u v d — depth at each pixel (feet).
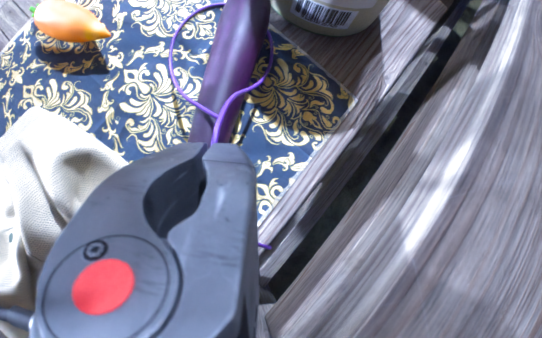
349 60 0.978
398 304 0.358
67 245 0.249
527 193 0.417
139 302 0.208
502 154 0.414
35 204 0.692
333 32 0.944
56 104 0.808
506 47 0.497
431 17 1.071
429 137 1.052
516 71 0.446
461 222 0.386
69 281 0.215
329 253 1.099
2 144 0.745
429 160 1.041
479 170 0.401
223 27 0.782
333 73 0.962
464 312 0.373
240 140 0.888
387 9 1.035
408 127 1.329
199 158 0.458
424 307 0.364
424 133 1.097
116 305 0.202
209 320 0.200
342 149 0.939
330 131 0.934
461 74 1.137
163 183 0.373
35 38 0.811
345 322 0.388
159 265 0.240
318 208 1.968
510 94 0.434
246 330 0.316
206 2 0.920
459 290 0.375
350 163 2.036
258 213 0.873
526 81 0.449
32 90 0.796
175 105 0.869
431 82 4.154
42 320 0.180
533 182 0.423
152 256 0.248
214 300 0.215
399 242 0.423
